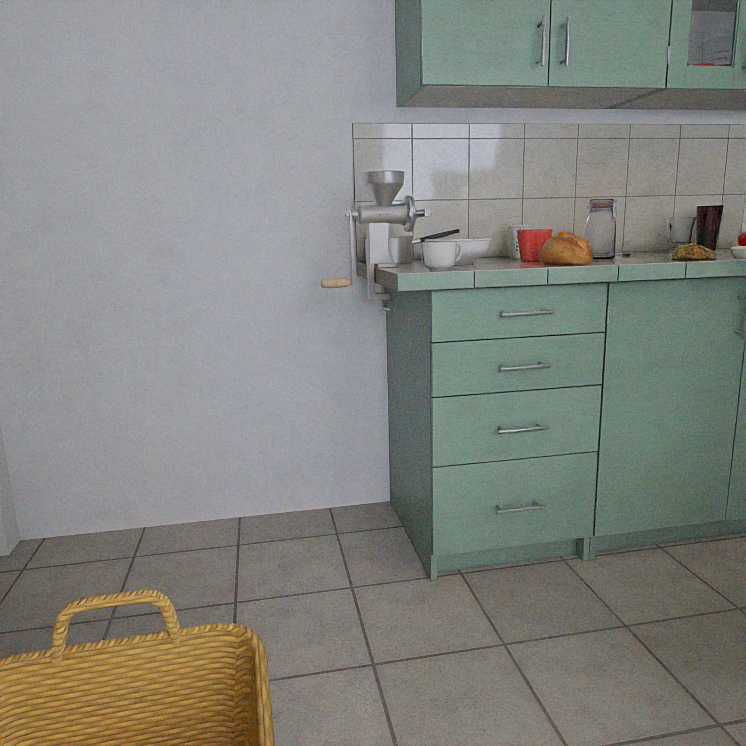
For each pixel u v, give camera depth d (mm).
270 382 2148
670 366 1763
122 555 1988
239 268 2046
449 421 1672
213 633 609
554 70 1778
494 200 2146
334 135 2011
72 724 591
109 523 2151
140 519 2168
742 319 1774
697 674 1398
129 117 1889
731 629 1548
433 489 1708
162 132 1915
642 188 2238
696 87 1869
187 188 1963
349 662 1467
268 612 1669
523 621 1602
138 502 2154
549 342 1677
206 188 1973
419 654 1488
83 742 595
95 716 595
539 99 1964
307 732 1265
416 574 1833
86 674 589
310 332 2136
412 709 1318
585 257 1634
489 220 2158
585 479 1792
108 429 2080
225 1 1869
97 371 2033
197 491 2184
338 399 2208
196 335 2067
